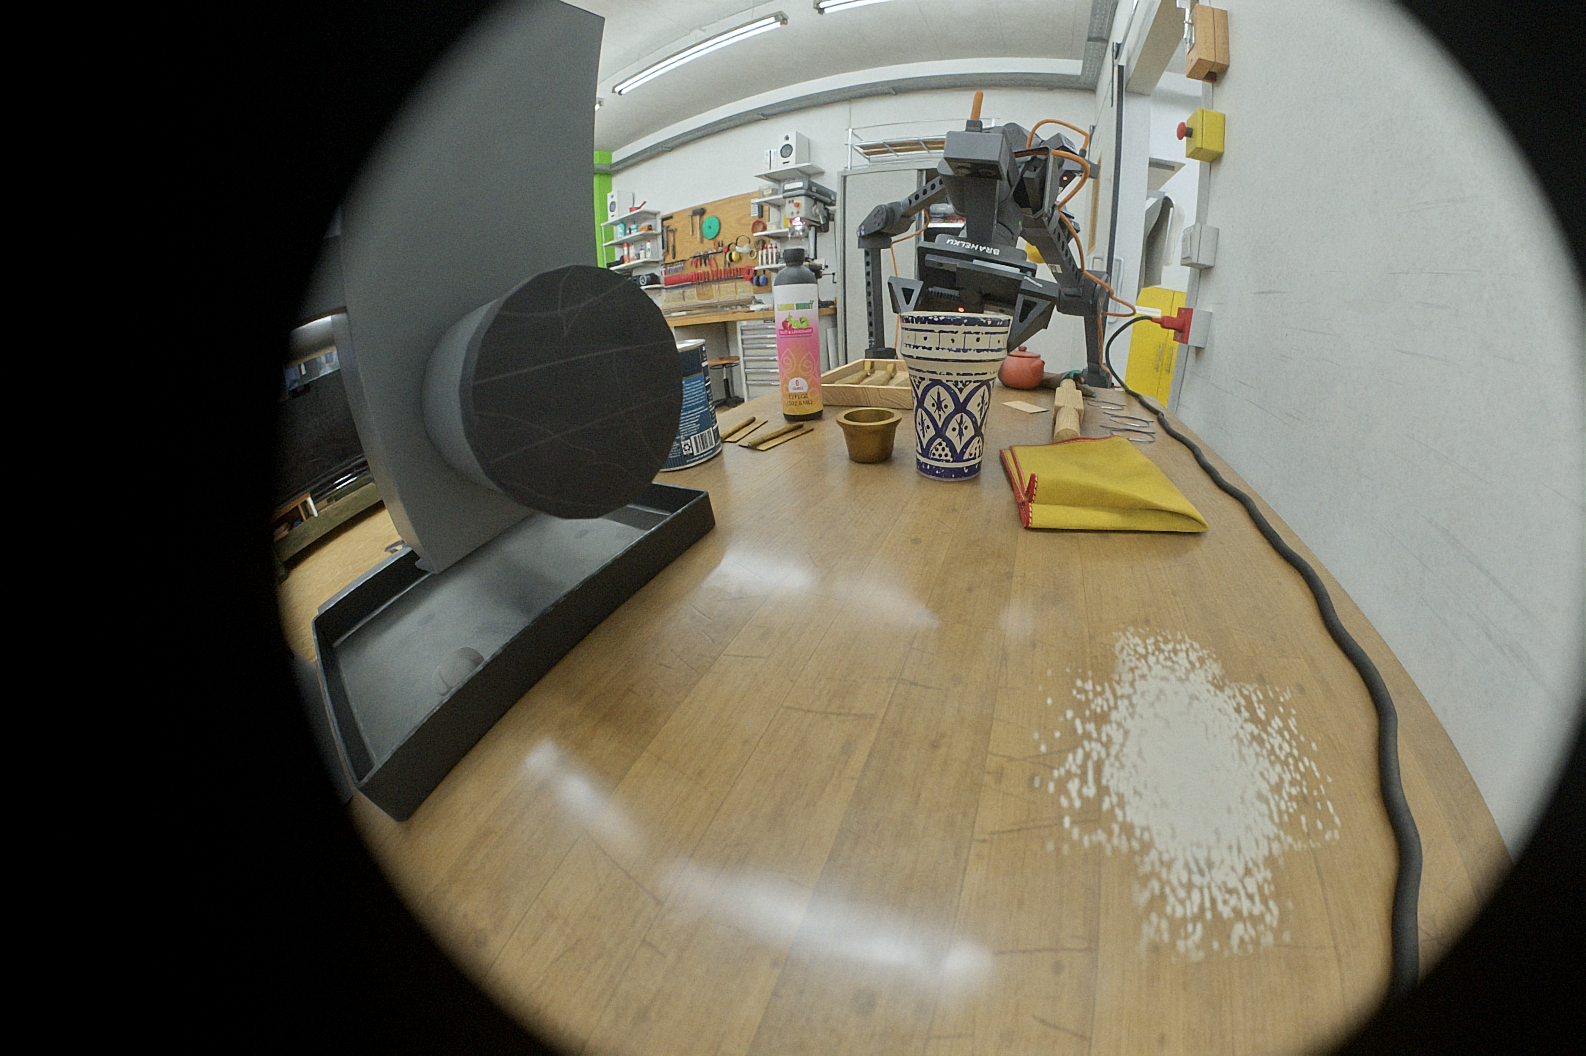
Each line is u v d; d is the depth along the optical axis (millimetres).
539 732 110
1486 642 132
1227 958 61
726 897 80
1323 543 343
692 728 131
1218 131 516
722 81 2165
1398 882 58
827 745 134
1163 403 2745
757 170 2870
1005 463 369
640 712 132
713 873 86
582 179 109
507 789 85
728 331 3663
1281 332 439
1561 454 85
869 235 906
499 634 144
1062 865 97
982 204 290
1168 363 2610
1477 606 146
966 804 117
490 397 64
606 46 1261
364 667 89
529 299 68
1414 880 53
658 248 3363
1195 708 147
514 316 65
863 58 2152
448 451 77
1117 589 222
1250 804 105
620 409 106
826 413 524
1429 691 172
